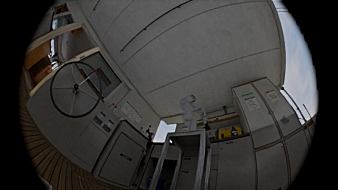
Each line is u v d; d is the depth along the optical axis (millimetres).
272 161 329
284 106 522
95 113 917
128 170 929
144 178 1056
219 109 2079
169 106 2533
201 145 648
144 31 1380
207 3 788
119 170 829
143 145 1302
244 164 552
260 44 857
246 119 899
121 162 904
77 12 782
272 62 905
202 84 1837
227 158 729
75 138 601
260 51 938
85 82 859
